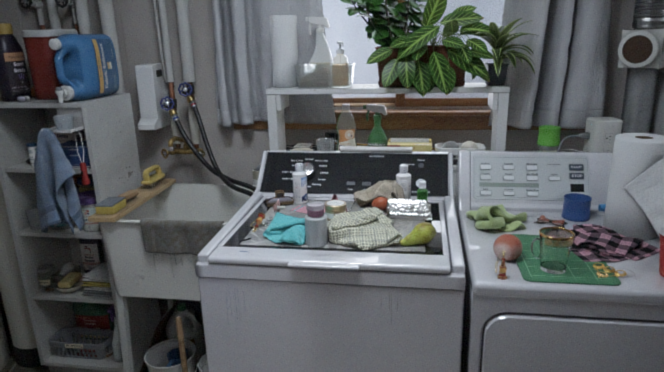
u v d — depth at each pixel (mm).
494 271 1307
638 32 1873
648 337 1216
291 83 2111
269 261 1323
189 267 1965
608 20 1975
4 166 2142
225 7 2241
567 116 2077
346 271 1300
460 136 2282
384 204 1625
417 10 1986
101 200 2104
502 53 1902
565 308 1237
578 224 1596
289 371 1417
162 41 2374
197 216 2404
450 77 1917
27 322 2440
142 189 2257
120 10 2363
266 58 2260
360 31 2304
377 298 1310
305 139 2399
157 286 2019
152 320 2533
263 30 2231
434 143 2309
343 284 1316
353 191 1804
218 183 2534
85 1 2301
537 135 2228
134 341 2374
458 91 1954
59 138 2207
